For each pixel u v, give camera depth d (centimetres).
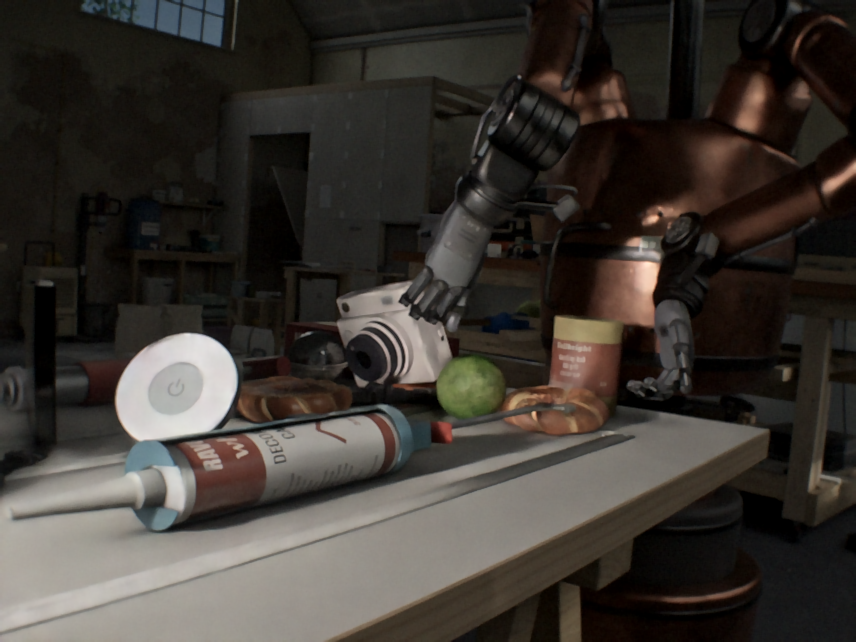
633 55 781.5
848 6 665.5
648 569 122.2
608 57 134.3
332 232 819.6
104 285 815.7
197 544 50.7
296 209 875.8
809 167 97.6
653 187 115.1
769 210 101.1
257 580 45.9
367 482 68.0
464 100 889.3
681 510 122.3
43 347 67.7
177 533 52.3
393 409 69.4
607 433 93.5
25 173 734.9
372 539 54.3
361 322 109.0
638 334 117.1
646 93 775.6
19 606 38.7
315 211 831.5
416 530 56.8
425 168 756.3
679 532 121.5
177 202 847.6
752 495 375.0
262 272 983.1
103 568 45.3
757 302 117.0
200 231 904.6
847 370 355.4
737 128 117.2
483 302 882.6
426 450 80.8
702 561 123.1
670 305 107.0
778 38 113.2
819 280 298.5
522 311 488.8
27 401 78.0
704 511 122.9
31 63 725.3
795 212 98.9
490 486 69.3
